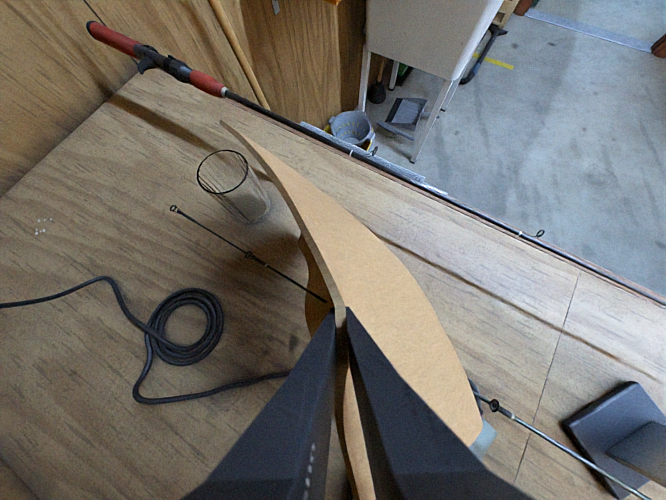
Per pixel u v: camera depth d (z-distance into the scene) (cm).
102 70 43.5
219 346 31.1
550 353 29.4
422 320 13.3
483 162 141.3
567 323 30.3
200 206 37.4
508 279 32.3
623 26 170.9
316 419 5.1
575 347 29.5
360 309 10.9
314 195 14.4
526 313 30.9
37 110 39.2
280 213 36.5
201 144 41.1
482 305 31.4
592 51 164.7
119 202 38.2
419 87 160.8
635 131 143.9
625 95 152.3
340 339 8.4
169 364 30.6
